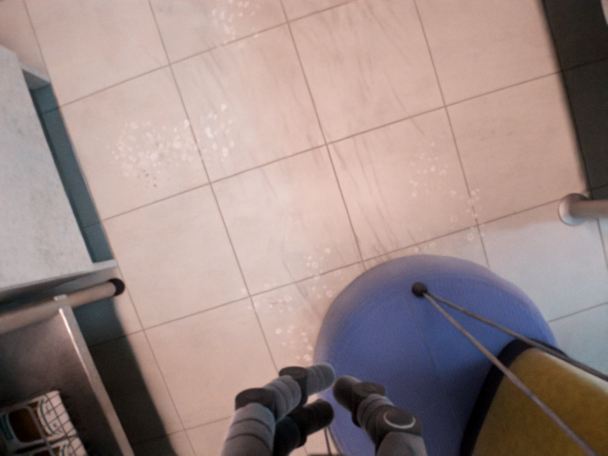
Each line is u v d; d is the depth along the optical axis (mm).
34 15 708
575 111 729
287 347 802
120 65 722
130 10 707
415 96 728
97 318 796
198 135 741
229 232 768
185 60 721
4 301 699
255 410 166
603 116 730
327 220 764
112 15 708
